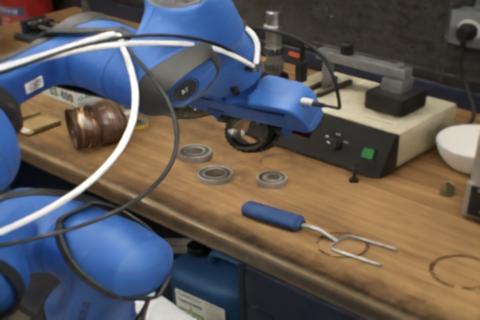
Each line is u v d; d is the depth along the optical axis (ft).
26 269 2.862
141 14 7.338
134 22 7.473
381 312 3.634
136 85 2.614
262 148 3.552
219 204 4.479
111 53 2.757
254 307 4.513
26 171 5.920
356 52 6.011
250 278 4.390
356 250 4.043
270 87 3.215
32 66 2.772
